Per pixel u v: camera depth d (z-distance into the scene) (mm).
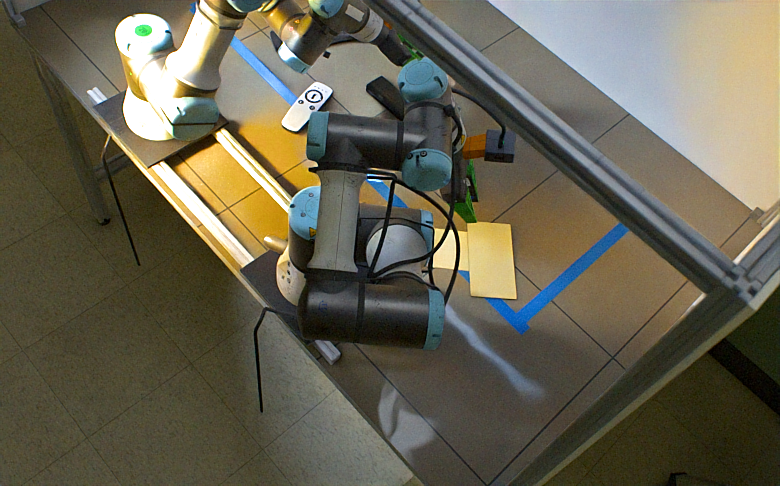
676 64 1436
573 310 1309
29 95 2322
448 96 939
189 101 1154
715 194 1501
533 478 814
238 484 1791
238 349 1973
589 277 1351
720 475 1973
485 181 1436
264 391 1922
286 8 1264
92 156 2234
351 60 1559
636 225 478
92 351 1915
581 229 1407
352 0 1226
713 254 459
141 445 1807
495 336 1260
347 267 878
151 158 1324
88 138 2266
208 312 2017
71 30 1494
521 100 511
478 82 515
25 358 1881
